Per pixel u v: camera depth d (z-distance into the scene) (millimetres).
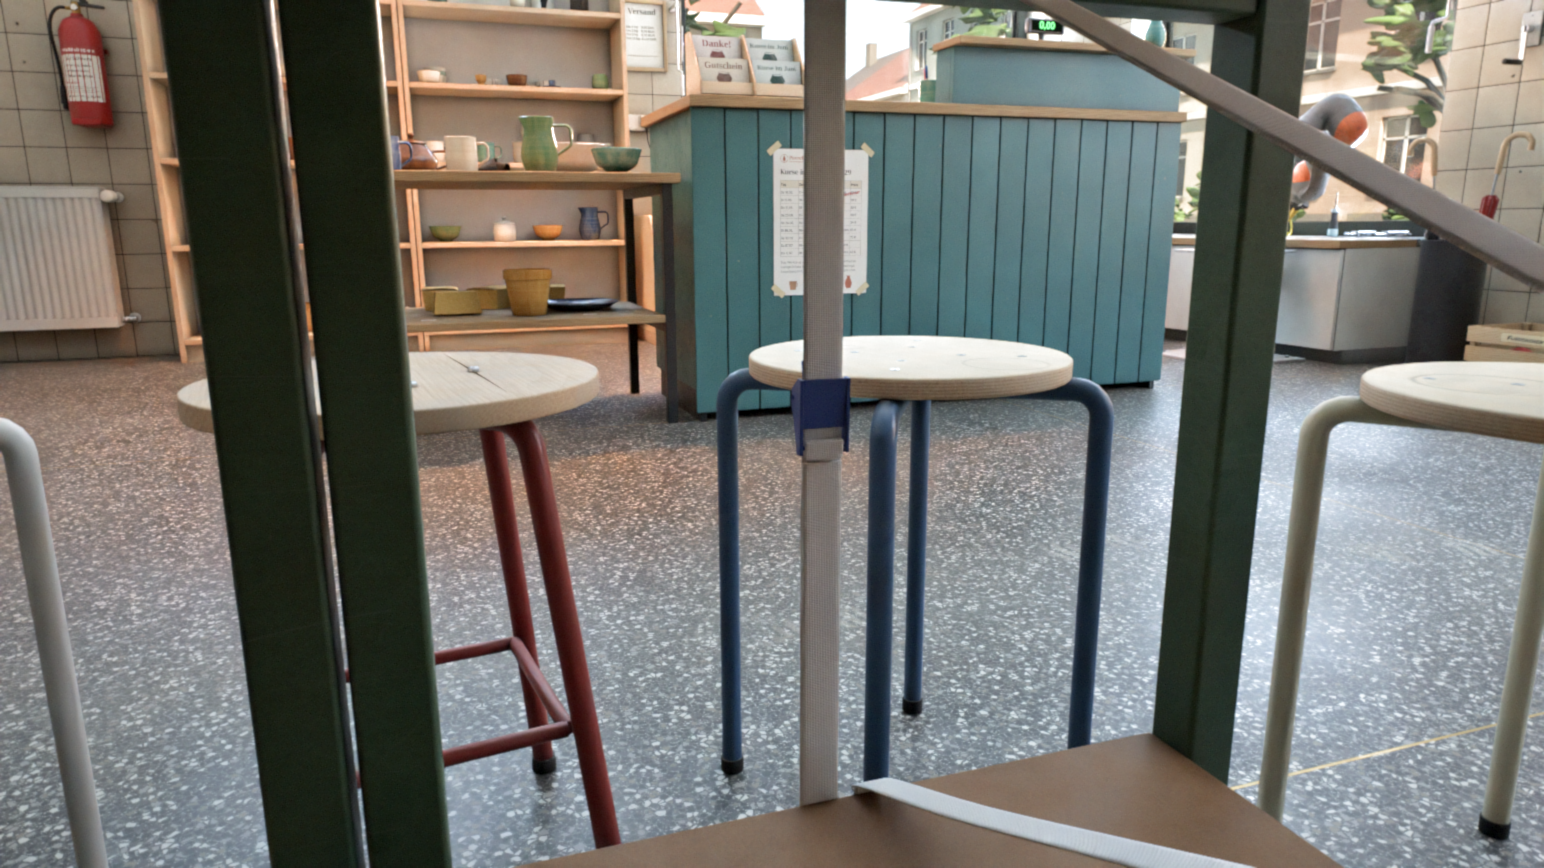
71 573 1665
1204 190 623
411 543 472
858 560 1703
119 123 4216
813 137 536
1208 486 639
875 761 804
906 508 2010
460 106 4636
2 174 4118
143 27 3948
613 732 1133
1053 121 3065
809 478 578
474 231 4769
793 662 1310
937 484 2192
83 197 4120
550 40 4708
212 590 1583
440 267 4751
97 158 4216
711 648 1355
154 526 1923
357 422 453
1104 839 416
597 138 4872
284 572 455
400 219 4649
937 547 1768
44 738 1128
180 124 406
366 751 485
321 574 462
